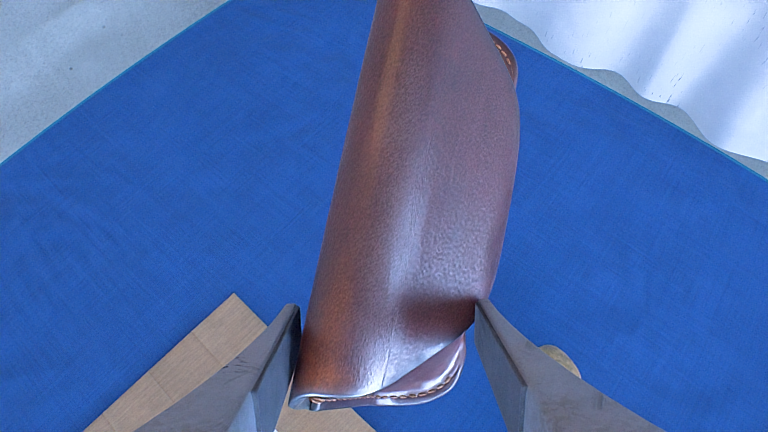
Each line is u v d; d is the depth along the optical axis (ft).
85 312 1.474
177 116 1.886
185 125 1.862
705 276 1.529
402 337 0.449
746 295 1.491
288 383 0.437
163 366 1.379
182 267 1.556
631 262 1.558
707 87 1.753
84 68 2.645
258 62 2.036
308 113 1.886
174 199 1.689
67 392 1.346
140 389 1.344
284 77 1.988
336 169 1.750
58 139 1.836
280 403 0.401
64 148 1.812
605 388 1.355
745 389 1.337
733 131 1.718
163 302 1.494
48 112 2.608
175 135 1.837
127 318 1.466
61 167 1.765
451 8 0.467
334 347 0.426
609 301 1.491
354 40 2.101
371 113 0.449
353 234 0.435
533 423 0.312
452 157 0.479
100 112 1.905
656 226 1.626
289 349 0.448
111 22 2.620
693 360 1.388
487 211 0.517
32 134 2.597
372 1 2.243
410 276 0.450
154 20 2.842
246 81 1.979
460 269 0.496
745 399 1.322
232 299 1.487
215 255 1.578
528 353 0.375
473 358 1.407
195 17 3.074
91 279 1.532
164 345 1.425
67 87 2.622
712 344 1.412
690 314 1.463
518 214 1.653
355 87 1.956
